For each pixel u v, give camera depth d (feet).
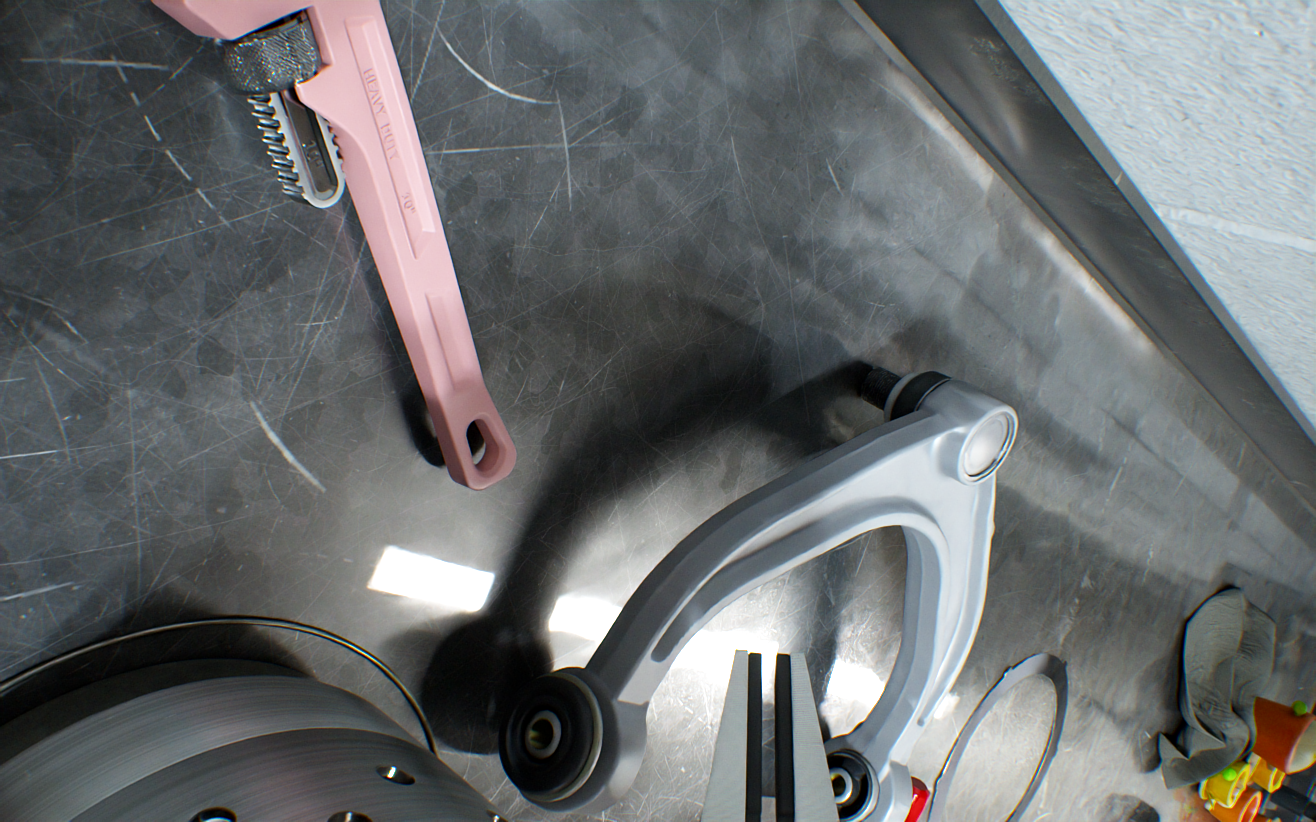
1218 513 3.883
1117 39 1.735
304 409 1.480
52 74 1.173
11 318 1.218
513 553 1.799
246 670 1.479
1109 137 2.097
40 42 1.157
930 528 2.176
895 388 2.200
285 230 1.389
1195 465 3.608
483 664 1.830
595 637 1.987
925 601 2.353
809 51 1.893
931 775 3.034
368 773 1.290
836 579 2.438
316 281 1.437
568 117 1.614
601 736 1.774
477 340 1.628
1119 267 2.661
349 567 1.602
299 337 1.445
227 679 1.398
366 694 1.691
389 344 1.534
